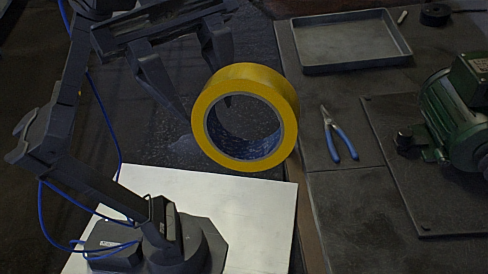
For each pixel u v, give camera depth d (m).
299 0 2.805
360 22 1.171
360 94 0.962
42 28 2.729
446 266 0.666
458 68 0.726
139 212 0.733
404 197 0.743
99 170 1.850
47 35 2.668
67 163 0.644
